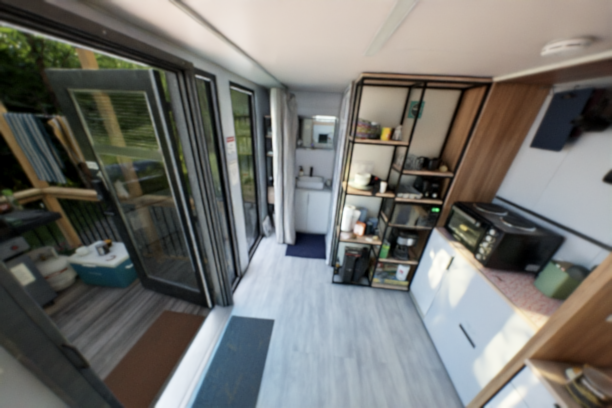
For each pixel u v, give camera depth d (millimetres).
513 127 1414
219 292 1834
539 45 781
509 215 1394
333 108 2777
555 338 752
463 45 823
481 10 568
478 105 1439
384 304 2060
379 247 2020
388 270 2311
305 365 1518
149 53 815
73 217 3359
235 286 2142
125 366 1449
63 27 578
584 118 1023
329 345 1661
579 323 708
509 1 520
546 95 1315
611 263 614
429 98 1652
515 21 616
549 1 511
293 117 2340
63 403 668
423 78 1345
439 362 1585
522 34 698
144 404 1269
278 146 2270
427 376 1493
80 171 3115
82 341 1591
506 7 547
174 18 725
